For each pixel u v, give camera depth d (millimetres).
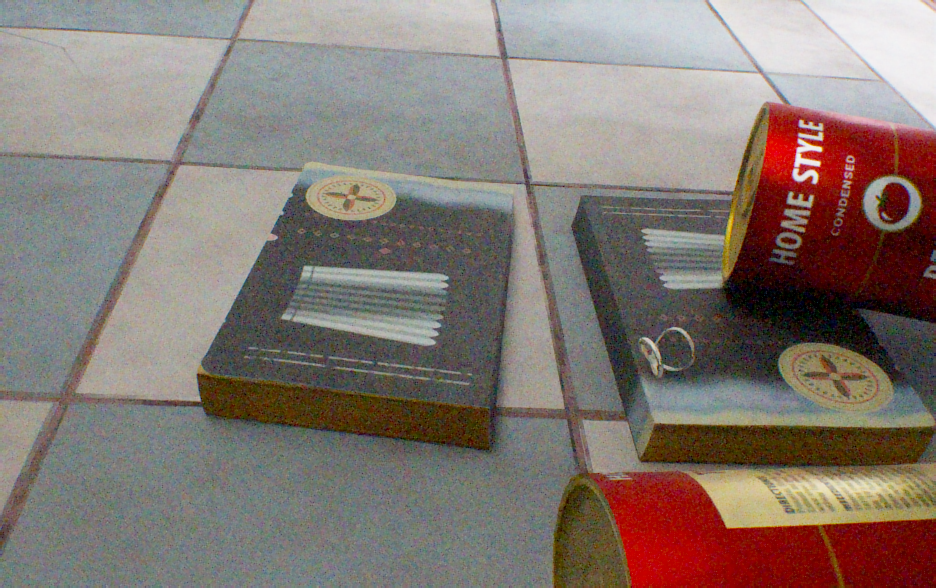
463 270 424
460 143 581
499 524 330
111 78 617
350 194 473
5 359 380
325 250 429
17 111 566
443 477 346
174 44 675
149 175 515
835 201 375
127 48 662
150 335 401
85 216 475
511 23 774
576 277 466
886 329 450
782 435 357
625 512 229
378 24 745
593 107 643
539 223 507
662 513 230
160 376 380
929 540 231
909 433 360
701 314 411
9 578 294
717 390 368
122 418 358
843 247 379
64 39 667
